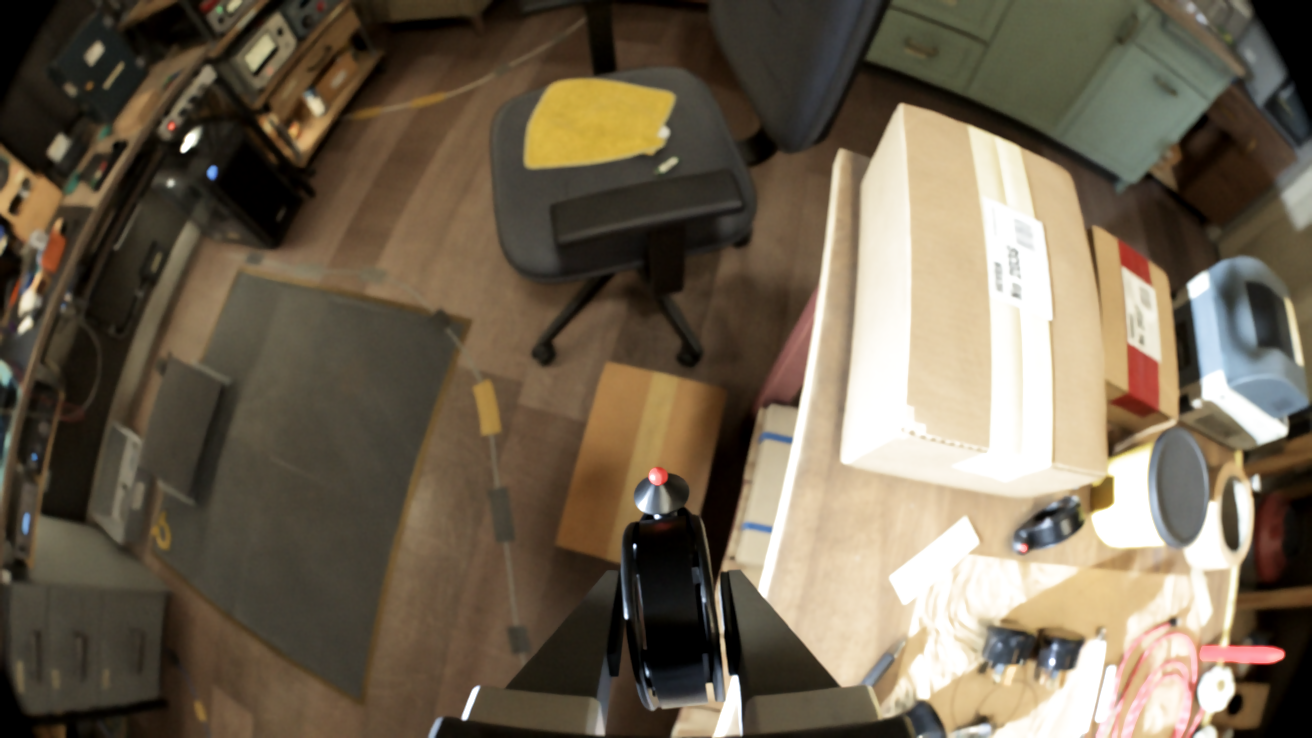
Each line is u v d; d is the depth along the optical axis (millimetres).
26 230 590
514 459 1219
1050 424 240
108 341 1144
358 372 1294
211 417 1214
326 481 1207
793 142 698
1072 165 1487
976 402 246
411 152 1517
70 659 614
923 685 294
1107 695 262
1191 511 235
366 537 1166
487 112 1552
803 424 354
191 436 1182
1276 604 538
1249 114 784
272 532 1166
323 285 1379
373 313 1344
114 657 790
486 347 1302
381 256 1398
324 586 1126
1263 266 226
